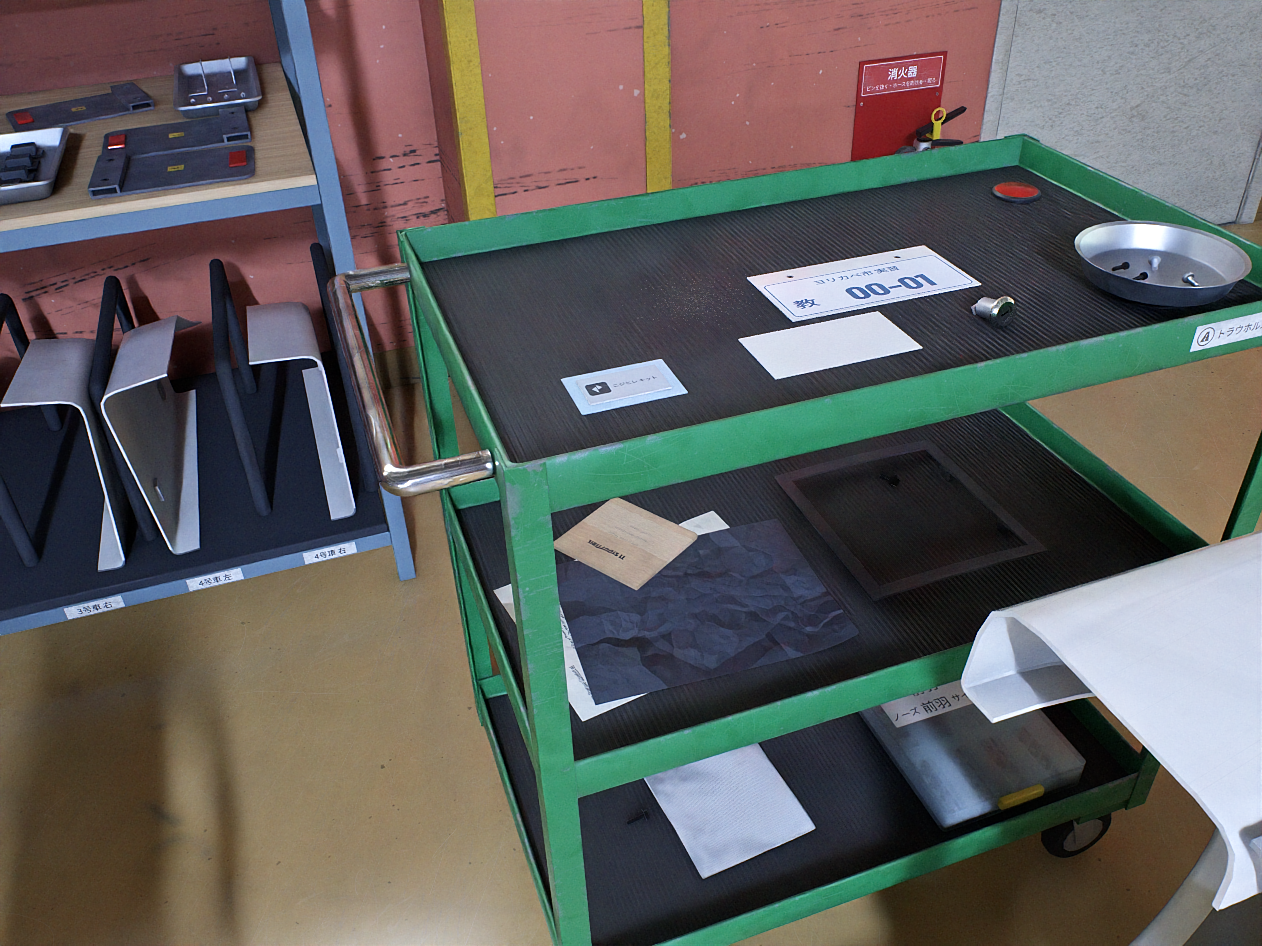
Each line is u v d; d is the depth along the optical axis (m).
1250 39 2.819
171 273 2.190
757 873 1.224
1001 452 1.335
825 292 0.997
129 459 1.684
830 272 1.034
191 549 1.802
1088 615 0.572
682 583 1.145
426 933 1.360
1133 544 1.179
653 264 1.064
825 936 1.341
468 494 1.268
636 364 0.895
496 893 1.405
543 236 1.120
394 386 2.507
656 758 0.941
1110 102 2.776
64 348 1.798
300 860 1.455
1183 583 0.591
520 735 1.405
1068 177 1.201
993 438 1.361
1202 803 0.473
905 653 1.052
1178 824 1.459
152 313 2.221
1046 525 1.211
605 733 0.979
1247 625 0.561
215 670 1.760
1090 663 0.543
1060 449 1.320
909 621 1.089
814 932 1.346
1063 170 1.206
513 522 0.740
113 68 1.952
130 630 1.846
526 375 0.887
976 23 2.506
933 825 1.270
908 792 1.311
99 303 2.173
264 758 1.604
